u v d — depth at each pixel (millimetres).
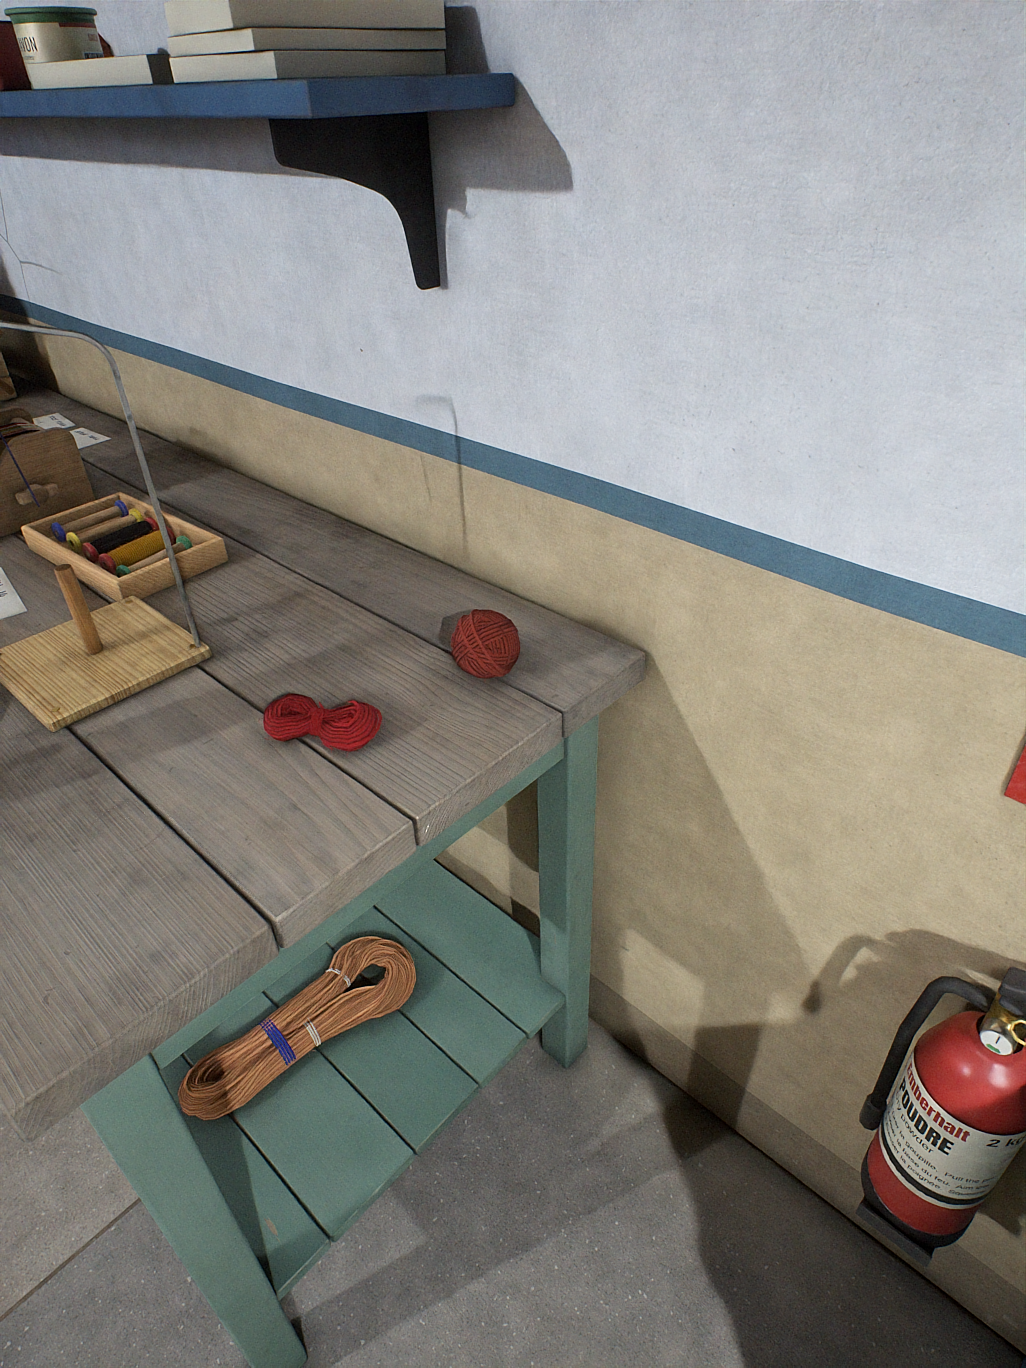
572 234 753
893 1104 826
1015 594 631
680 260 693
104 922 636
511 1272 1114
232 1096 1080
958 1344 1038
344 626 975
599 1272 1111
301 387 1158
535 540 970
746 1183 1195
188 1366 1041
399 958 1240
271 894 654
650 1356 1037
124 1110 639
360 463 1142
